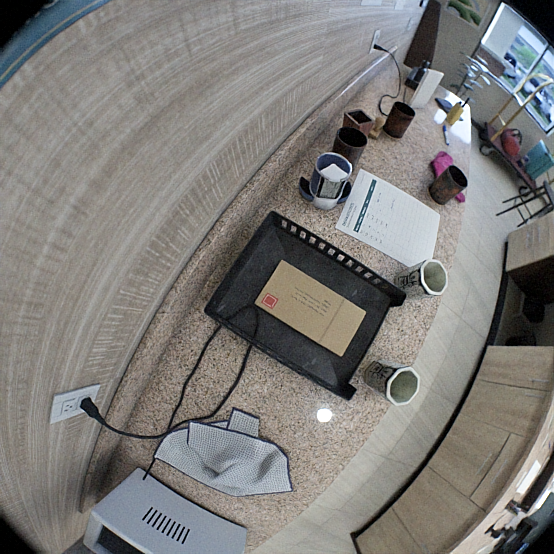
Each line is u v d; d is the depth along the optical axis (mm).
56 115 73
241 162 376
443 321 1385
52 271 146
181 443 422
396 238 527
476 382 1166
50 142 83
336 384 462
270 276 505
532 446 376
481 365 1209
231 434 433
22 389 122
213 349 478
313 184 476
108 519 175
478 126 1792
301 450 435
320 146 580
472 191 1614
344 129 467
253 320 487
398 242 526
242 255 462
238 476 382
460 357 1333
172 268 376
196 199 327
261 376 469
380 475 1170
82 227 163
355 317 476
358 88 610
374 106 630
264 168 449
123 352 343
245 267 508
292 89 338
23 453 100
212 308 468
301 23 194
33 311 133
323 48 296
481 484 535
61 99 67
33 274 122
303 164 566
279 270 494
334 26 249
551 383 489
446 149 603
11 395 102
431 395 1285
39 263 126
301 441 439
